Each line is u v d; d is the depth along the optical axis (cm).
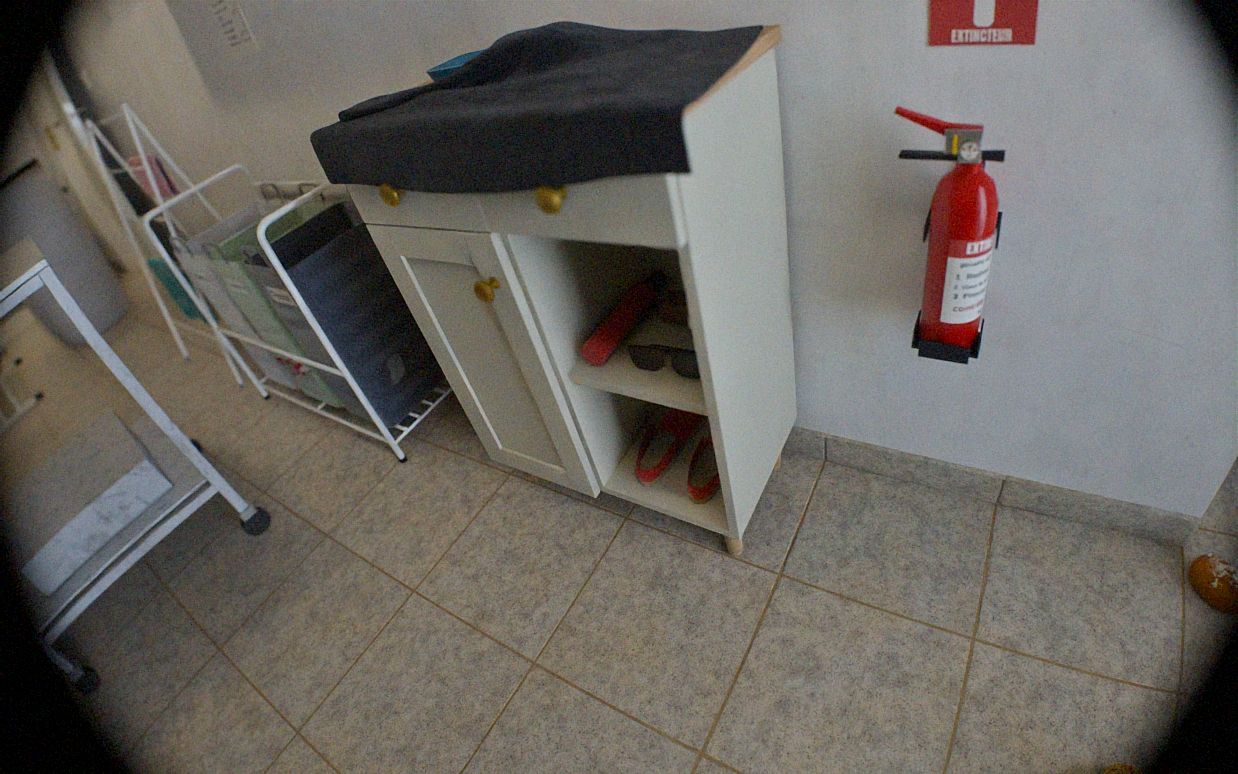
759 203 79.0
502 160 64.0
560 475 112.9
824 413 114.3
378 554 126.9
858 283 92.3
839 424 114.1
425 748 91.4
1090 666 78.4
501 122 61.2
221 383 204.0
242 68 141.1
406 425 161.1
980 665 83.5
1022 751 72.5
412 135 69.4
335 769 90.6
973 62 64.9
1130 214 65.3
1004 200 72.9
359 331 135.0
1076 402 84.6
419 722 95.2
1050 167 67.4
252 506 134.8
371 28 110.0
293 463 158.5
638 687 93.4
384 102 79.4
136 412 202.4
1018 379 87.8
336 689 102.6
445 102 70.8
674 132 51.3
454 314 95.9
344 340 131.9
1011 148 68.5
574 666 98.4
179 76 160.9
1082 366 80.7
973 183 66.8
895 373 99.6
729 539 104.9
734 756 82.1
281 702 102.0
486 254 79.8
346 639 111.0
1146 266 67.7
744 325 82.0
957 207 68.3
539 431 107.1
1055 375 83.9
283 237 136.8
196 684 107.5
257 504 148.0
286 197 171.6
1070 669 79.1
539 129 58.9
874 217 84.1
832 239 89.8
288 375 170.6
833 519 110.3
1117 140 61.3
